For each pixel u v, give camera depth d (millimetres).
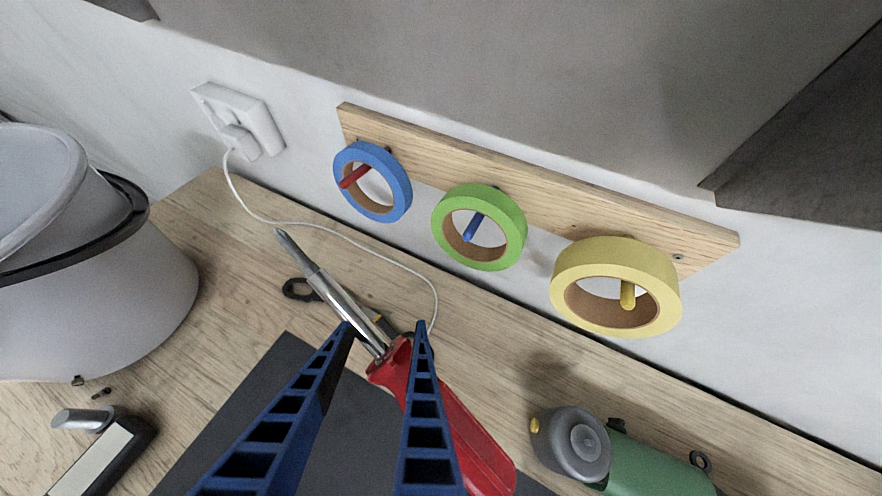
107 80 624
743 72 167
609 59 191
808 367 310
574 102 221
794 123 171
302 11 272
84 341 324
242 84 404
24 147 343
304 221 560
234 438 354
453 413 151
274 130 441
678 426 379
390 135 317
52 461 336
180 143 709
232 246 521
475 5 203
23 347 283
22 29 632
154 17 379
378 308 461
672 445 366
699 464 356
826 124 151
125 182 396
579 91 214
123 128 842
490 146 287
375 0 233
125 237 311
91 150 1367
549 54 205
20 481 325
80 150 306
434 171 327
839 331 261
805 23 144
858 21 136
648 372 418
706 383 424
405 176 308
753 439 373
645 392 402
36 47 675
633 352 454
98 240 291
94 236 302
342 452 349
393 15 235
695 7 157
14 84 1076
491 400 389
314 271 148
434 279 495
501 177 288
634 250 231
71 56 617
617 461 299
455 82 254
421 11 223
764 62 160
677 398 399
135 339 375
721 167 205
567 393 398
